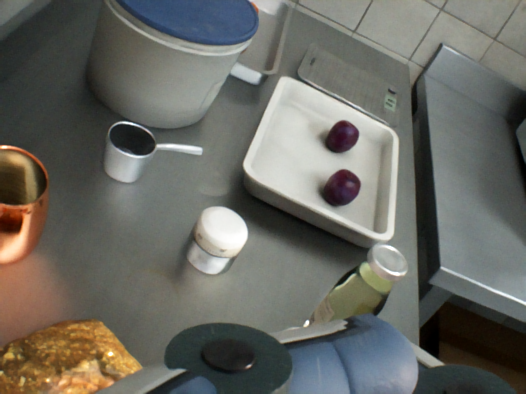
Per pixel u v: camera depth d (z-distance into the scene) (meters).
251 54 1.183
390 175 1.002
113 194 0.749
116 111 0.868
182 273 0.705
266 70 1.142
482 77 1.498
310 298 0.767
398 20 1.472
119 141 0.798
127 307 0.631
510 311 0.974
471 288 0.955
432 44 1.493
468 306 1.937
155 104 0.857
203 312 0.675
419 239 1.810
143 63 0.814
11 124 0.752
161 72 0.822
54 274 0.616
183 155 0.870
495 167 1.297
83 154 0.777
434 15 1.455
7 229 0.545
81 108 0.843
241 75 1.086
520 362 1.553
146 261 0.693
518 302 0.962
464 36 1.472
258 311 0.713
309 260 0.821
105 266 0.659
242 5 0.929
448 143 1.279
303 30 1.386
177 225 0.761
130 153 0.813
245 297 0.721
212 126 0.955
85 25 1.008
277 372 0.061
